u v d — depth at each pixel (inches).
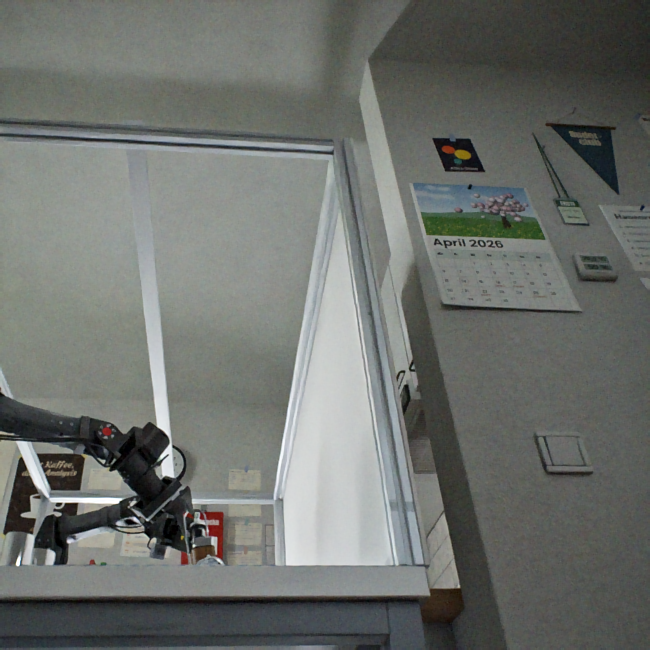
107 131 44.61
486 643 38.48
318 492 56.97
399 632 25.83
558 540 39.94
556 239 58.10
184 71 76.57
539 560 39.03
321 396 56.60
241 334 113.49
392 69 74.89
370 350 34.34
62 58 74.93
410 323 55.73
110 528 65.05
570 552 39.51
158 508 51.67
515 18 73.04
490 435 44.38
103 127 45.01
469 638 41.09
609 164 65.97
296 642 26.15
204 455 121.46
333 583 26.43
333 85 78.49
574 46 75.73
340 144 46.48
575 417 45.92
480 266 54.92
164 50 74.58
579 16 73.09
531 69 77.61
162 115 80.84
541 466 43.17
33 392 124.82
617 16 73.23
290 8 71.43
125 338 113.37
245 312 109.15
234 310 108.69
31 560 34.43
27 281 102.07
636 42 75.60
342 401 46.76
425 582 26.78
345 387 45.76
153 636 25.00
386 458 30.31
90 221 93.29
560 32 74.42
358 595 26.21
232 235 96.11
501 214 59.63
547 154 66.51
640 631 36.85
